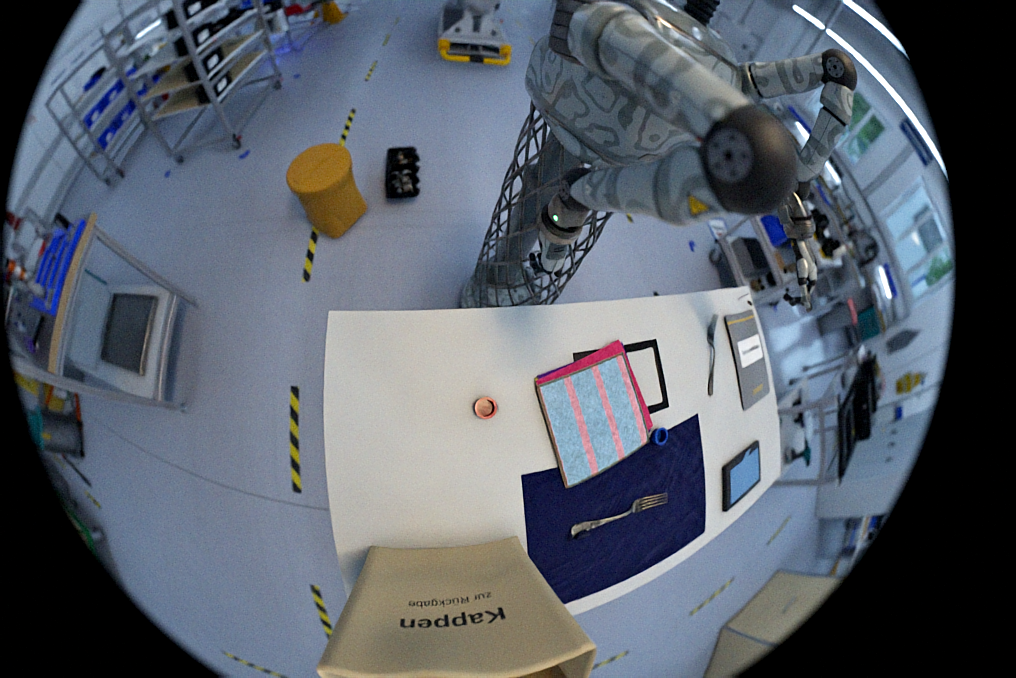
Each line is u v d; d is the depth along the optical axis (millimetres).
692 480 350
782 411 986
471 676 56
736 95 104
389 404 372
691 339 490
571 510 325
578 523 313
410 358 407
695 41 192
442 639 101
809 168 209
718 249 1750
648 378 441
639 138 341
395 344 413
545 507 326
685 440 389
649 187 189
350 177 1291
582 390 410
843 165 1951
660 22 190
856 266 1242
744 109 99
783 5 1757
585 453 364
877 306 1234
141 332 762
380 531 279
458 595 171
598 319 481
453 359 417
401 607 145
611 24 165
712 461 369
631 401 410
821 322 1811
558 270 456
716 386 447
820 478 493
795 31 1778
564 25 211
